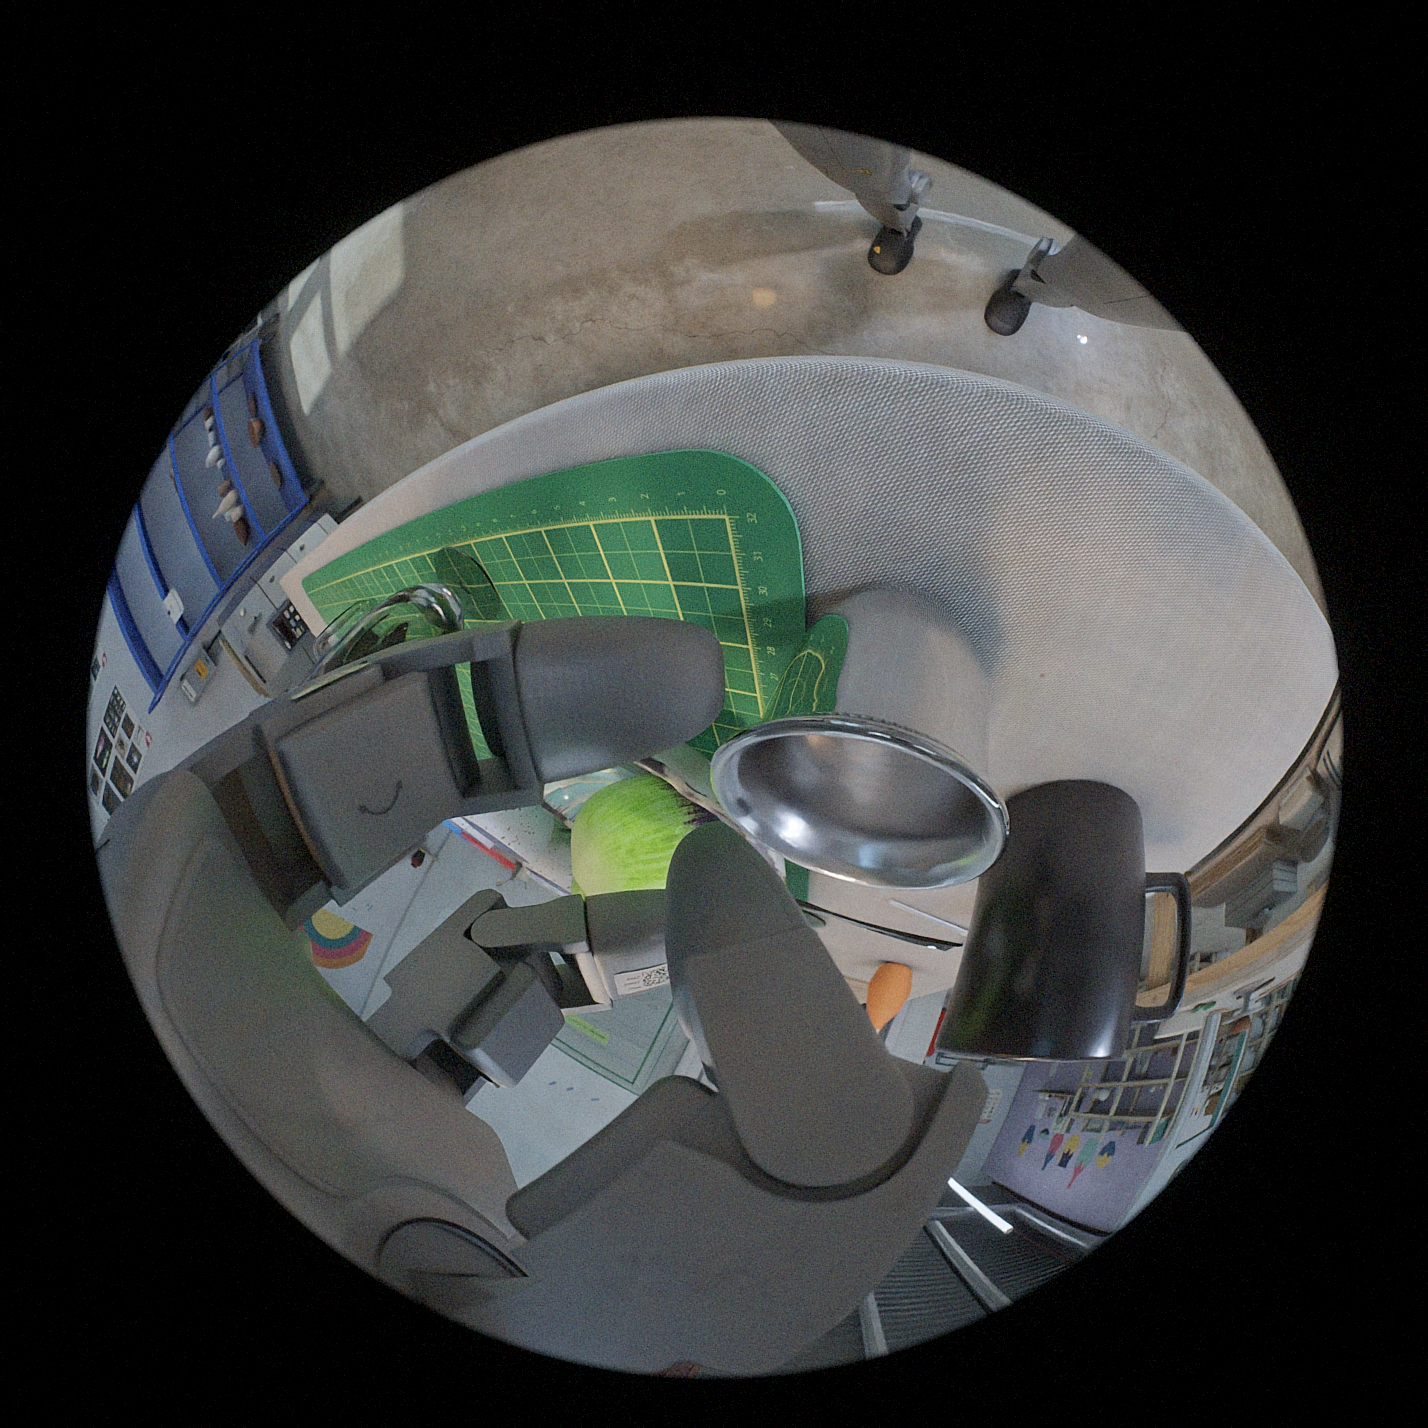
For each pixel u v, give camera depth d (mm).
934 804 108
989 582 93
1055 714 113
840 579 117
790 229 305
